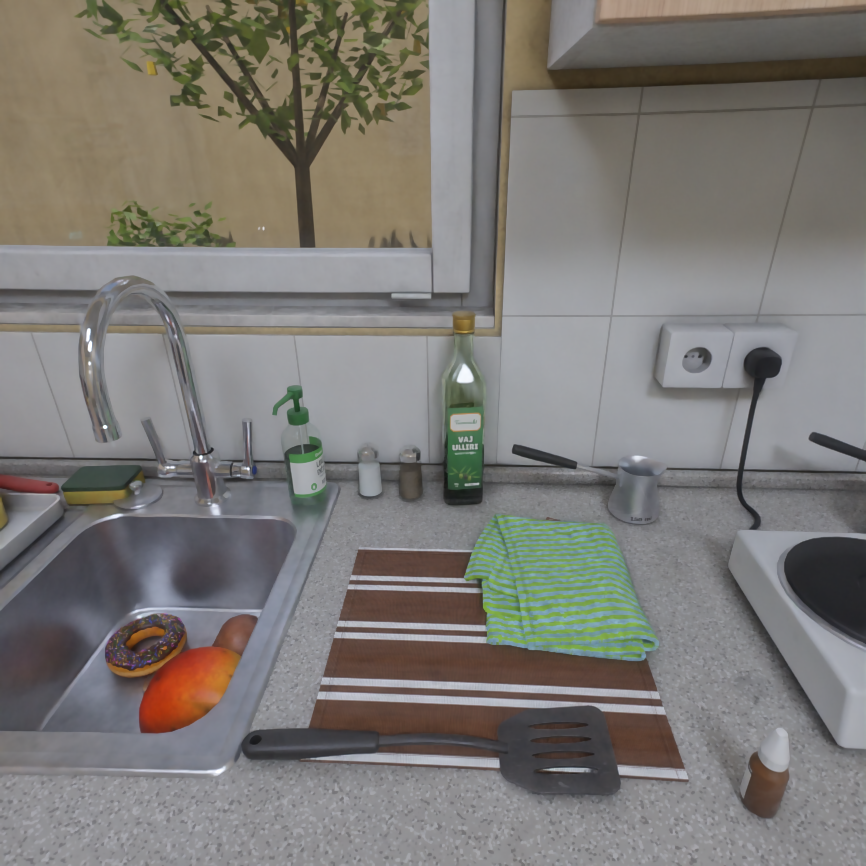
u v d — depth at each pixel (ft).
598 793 1.575
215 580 2.954
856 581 1.987
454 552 2.527
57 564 2.576
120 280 2.131
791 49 1.957
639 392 2.854
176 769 1.679
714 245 2.531
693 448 2.976
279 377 2.925
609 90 2.297
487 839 1.513
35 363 2.966
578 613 2.087
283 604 2.258
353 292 2.873
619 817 1.559
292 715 1.837
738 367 2.628
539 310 2.698
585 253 2.573
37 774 1.694
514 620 2.131
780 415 2.869
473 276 2.868
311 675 1.971
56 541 2.647
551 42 2.171
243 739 1.760
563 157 2.409
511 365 2.827
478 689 1.900
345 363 2.871
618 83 2.310
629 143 2.374
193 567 2.930
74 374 2.982
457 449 2.713
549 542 2.415
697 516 2.771
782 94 2.277
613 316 2.692
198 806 1.599
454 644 2.068
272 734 1.717
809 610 1.896
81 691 2.598
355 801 1.601
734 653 2.041
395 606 2.239
